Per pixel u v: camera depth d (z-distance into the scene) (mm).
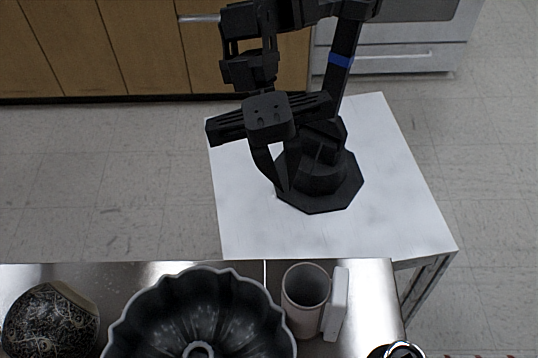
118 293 767
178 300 722
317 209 994
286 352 644
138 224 1916
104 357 611
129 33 1952
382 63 2305
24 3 1838
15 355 614
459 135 2153
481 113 2232
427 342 1595
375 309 738
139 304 670
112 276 786
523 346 1578
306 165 975
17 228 1924
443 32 2154
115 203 1983
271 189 1040
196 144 2170
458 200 1938
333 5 641
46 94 2232
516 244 1808
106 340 722
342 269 619
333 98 882
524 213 1891
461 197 1946
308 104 517
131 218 1935
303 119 528
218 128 518
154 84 2181
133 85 2186
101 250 1849
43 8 1856
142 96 2315
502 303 1669
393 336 712
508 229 1849
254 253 945
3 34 1956
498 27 2629
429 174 2023
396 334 713
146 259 1818
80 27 1928
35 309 620
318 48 2230
